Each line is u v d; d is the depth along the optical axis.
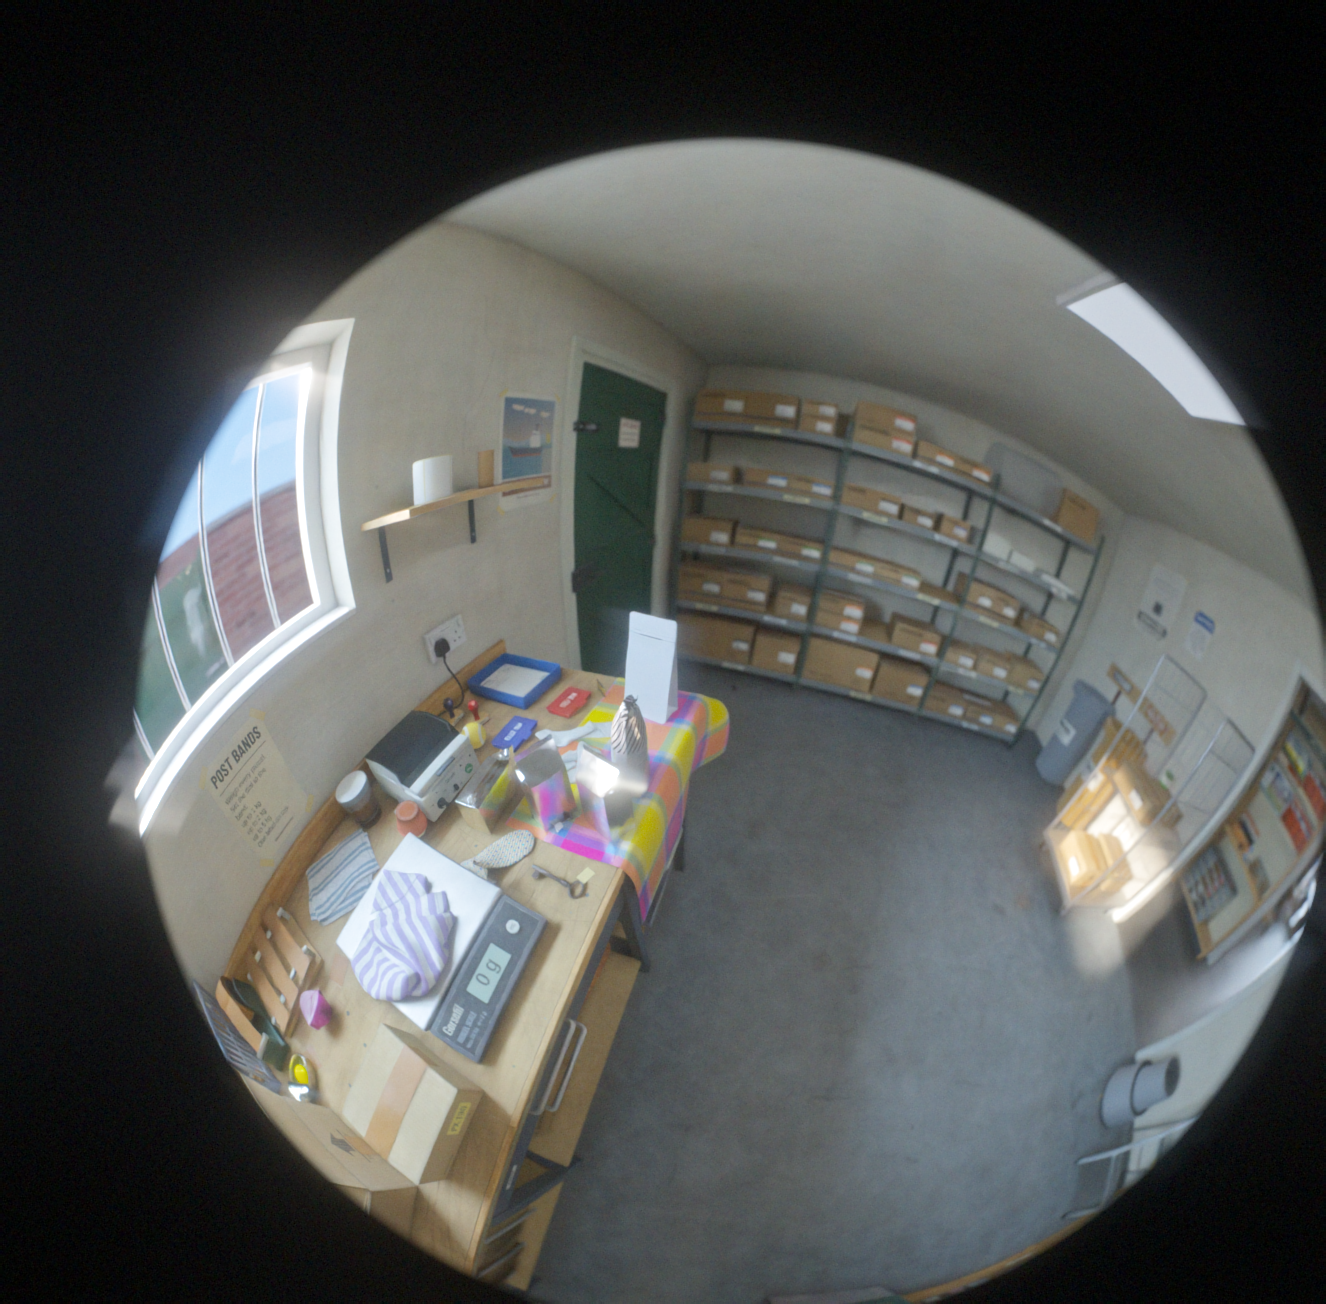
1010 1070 0.863
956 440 1.791
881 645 2.499
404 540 0.593
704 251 0.437
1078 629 2.303
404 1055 0.232
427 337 0.274
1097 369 0.331
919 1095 0.867
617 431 1.300
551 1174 0.412
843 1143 0.739
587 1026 0.921
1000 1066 0.893
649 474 1.800
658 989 1.207
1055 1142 0.445
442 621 0.829
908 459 1.685
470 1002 0.372
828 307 0.774
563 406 0.906
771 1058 1.032
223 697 0.219
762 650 2.754
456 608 0.870
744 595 2.525
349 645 0.529
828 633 2.542
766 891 1.606
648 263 0.493
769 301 0.802
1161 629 1.328
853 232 0.250
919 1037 1.075
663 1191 0.555
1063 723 2.153
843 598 2.407
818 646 2.635
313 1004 0.215
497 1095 0.290
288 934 0.270
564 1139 0.580
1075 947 1.305
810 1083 0.951
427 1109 0.185
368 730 0.641
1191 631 1.020
